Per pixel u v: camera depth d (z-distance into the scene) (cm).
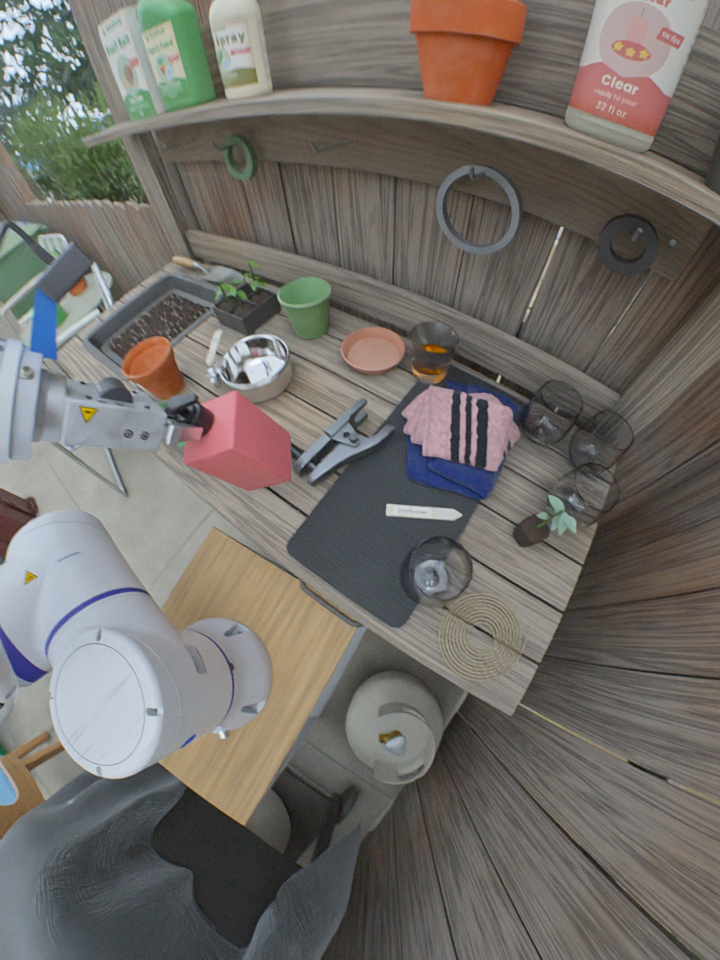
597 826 27.7
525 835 36.5
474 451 46.5
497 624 42.7
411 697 83.9
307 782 94.7
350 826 87.5
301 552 46.8
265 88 28.3
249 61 24.0
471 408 46.6
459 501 50.3
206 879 32.4
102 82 41.8
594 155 17.8
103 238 121.3
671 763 25.5
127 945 13.5
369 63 25.9
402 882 49.1
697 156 17.9
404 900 43.0
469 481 48.0
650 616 47.3
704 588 38.1
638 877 17.5
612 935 13.6
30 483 144.4
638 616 50.6
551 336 54.1
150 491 143.3
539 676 70.8
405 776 96.4
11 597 24.5
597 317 45.6
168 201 66.9
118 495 142.2
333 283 66.7
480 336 57.2
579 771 38.4
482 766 63.9
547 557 46.9
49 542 30.5
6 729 87.5
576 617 72.6
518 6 11.9
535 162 28.8
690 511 50.6
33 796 48.0
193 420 30.5
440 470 48.4
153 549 131.3
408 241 54.5
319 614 53.2
